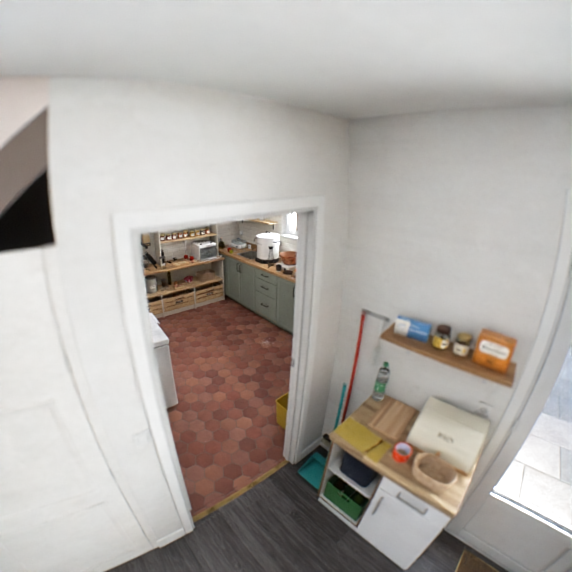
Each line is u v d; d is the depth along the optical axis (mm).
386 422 1200
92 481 818
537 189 771
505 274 906
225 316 4372
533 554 554
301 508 1352
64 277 758
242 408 2418
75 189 754
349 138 1533
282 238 4514
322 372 1710
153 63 693
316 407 1760
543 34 325
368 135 1428
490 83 649
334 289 1626
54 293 742
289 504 1393
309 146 1335
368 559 921
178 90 907
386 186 1382
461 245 1076
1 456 608
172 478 1063
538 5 259
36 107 647
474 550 778
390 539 861
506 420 827
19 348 674
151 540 1027
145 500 990
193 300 4603
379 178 1411
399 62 645
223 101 1020
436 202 1164
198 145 985
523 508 664
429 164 1169
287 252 4120
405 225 1314
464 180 1037
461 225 1070
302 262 1500
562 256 692
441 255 1163
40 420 709
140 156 865
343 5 418
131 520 944
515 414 797
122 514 913
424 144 1175
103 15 419
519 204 841
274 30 537
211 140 1013
